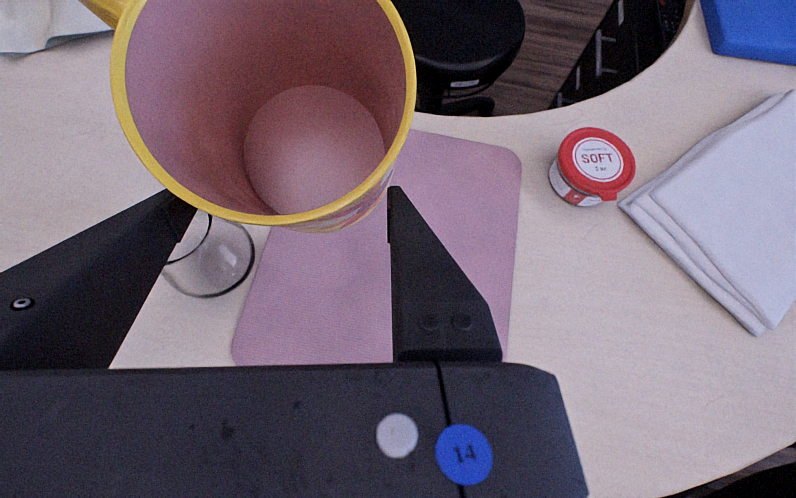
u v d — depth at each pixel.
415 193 0.443
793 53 0.551
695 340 0.409
